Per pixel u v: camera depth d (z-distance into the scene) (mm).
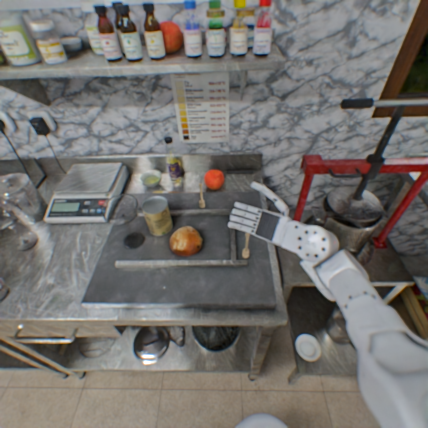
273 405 1250
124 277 741
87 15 779
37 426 1226
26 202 897
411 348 385
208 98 943
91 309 712
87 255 846
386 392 317
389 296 1143
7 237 916
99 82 919
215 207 936
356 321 443
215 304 677
